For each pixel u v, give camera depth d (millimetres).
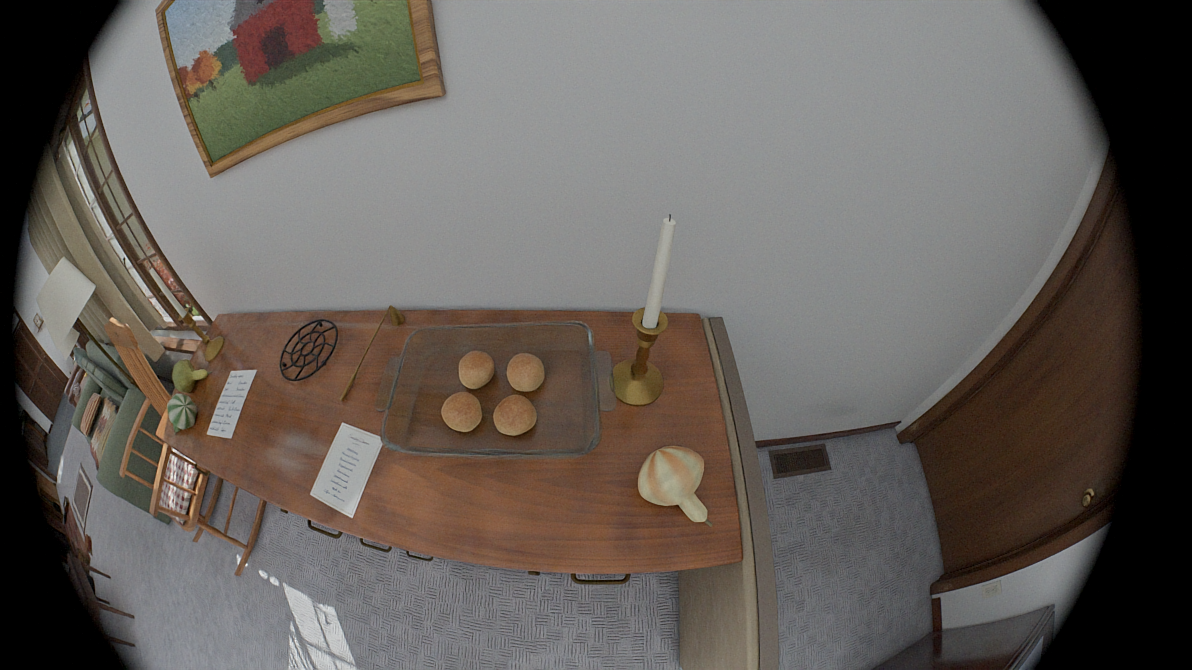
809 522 1094
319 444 496
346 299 719
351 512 424
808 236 547
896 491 1093
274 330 678
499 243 603
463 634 876
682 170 481
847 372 903
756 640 306
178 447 427
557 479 481
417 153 460
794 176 460
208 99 270
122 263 613
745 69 343
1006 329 623
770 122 398
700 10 289
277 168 438
